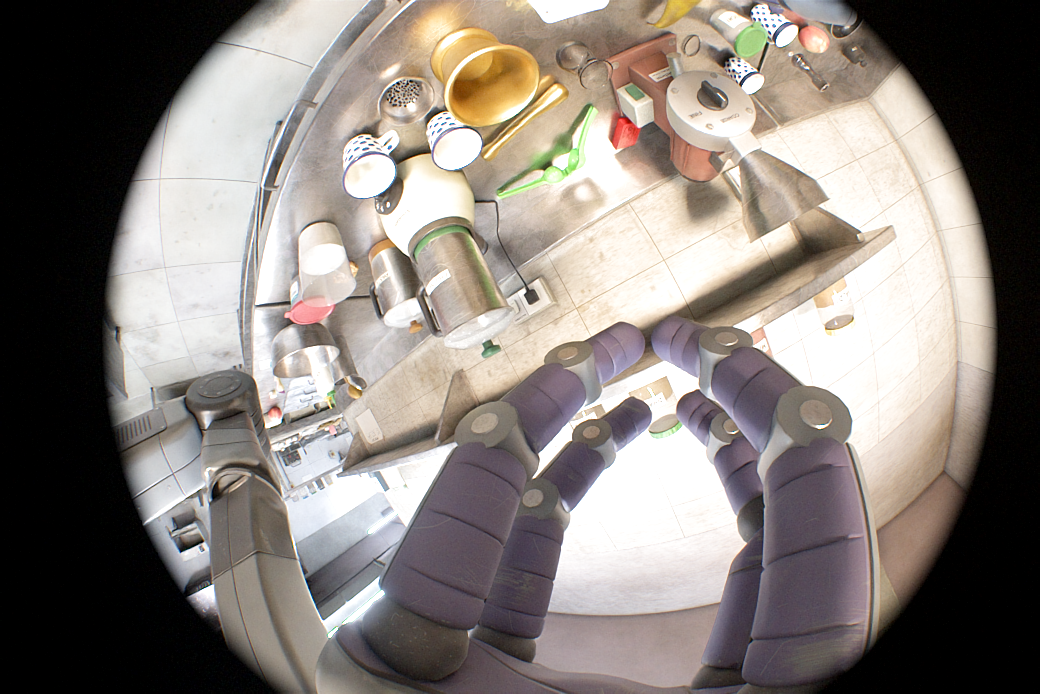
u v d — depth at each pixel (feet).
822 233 1.308
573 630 3.094
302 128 0.765
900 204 0.864
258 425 0.549
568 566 3.278
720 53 0.929
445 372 3.434
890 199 0.946
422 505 0.167
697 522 2.426
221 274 2.314
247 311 2.259
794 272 1.467
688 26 0.707
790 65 0.888
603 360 0.316
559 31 0.726
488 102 0.862
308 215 1.054
